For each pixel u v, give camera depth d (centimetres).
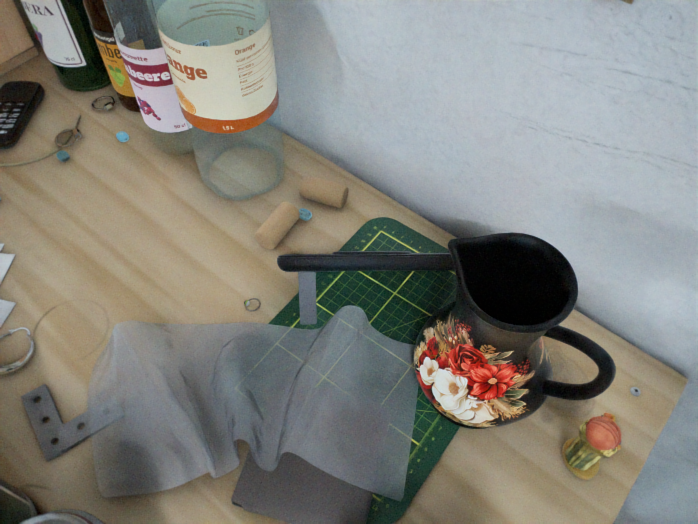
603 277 47.9
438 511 41.4
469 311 34.7
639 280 46.0
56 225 56.4
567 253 49.2
